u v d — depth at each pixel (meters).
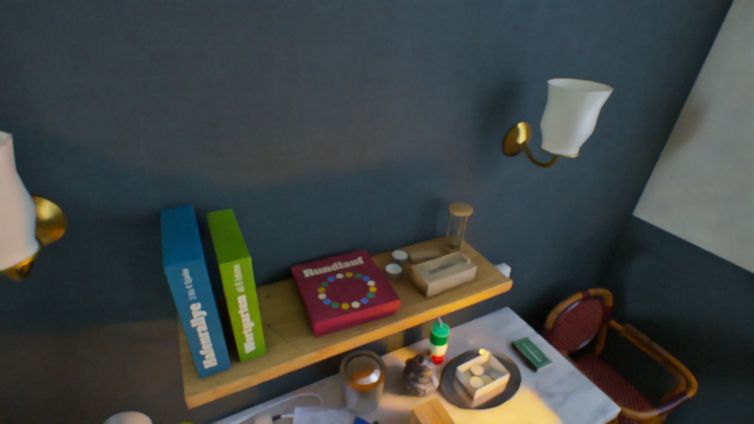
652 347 1.346
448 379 1.104
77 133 0.546
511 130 0.930
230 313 0.595
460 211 0.888
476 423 0.998
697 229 1.281
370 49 0.678
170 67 0.556
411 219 0.937
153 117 0.578
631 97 1.092
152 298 0.728
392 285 0.844
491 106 0.872
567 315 1.377
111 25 0.504
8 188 0.422
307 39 0.622
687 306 1.359
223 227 0.626
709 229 1.251
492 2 0.740
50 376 0.713
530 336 1.259
